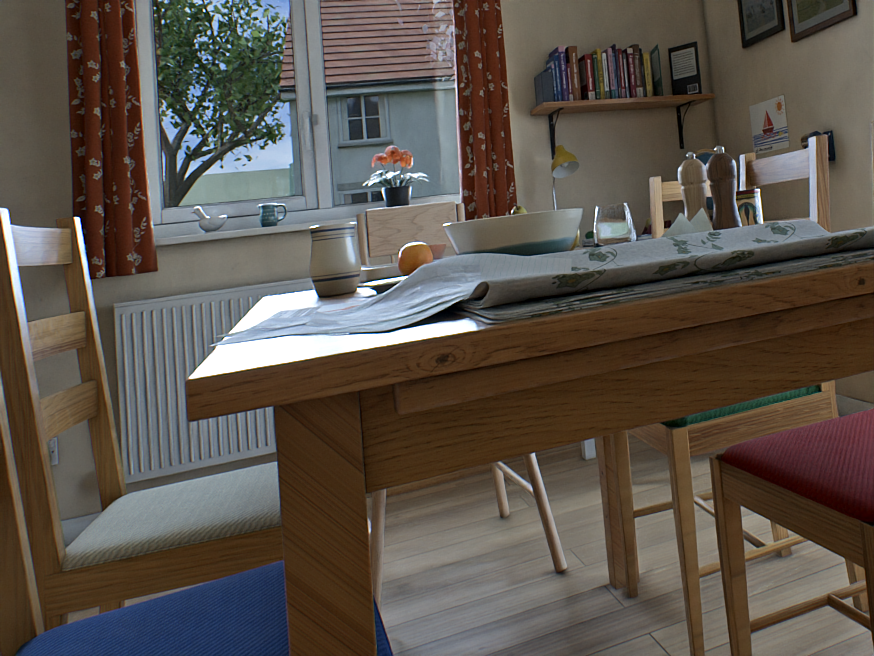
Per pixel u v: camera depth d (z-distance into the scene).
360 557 0.682
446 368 0.642
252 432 3.066
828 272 0.802
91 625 0.953
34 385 1.231
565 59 3.619
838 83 3.171
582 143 3.808
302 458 0.670
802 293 0.787
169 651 0.866
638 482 2.763
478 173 3.438
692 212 1.384
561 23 3.822
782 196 3.584
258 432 3.069
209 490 1.481
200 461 2.988
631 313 0.712
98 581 1.217
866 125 3.033
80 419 1.463
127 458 2.897
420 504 2.814
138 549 1.242
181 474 3.023
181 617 0.946
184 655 0.852
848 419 1.427
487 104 3.508
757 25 3.665
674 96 3.784
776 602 1.819
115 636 0.917
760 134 3.718
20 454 1.202
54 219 2.937
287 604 0.657
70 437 2.895
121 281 3.003
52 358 2.896
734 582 1.345
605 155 3.850
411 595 2.089
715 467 1.365
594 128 3.840
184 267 3.091
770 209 3.681
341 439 0.684
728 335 0.772
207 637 0.888
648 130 3.956
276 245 3.229
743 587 1.352
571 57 3.633
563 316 0.687
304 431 0.673
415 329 0.718
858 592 1.446
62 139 2.970
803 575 1.933
